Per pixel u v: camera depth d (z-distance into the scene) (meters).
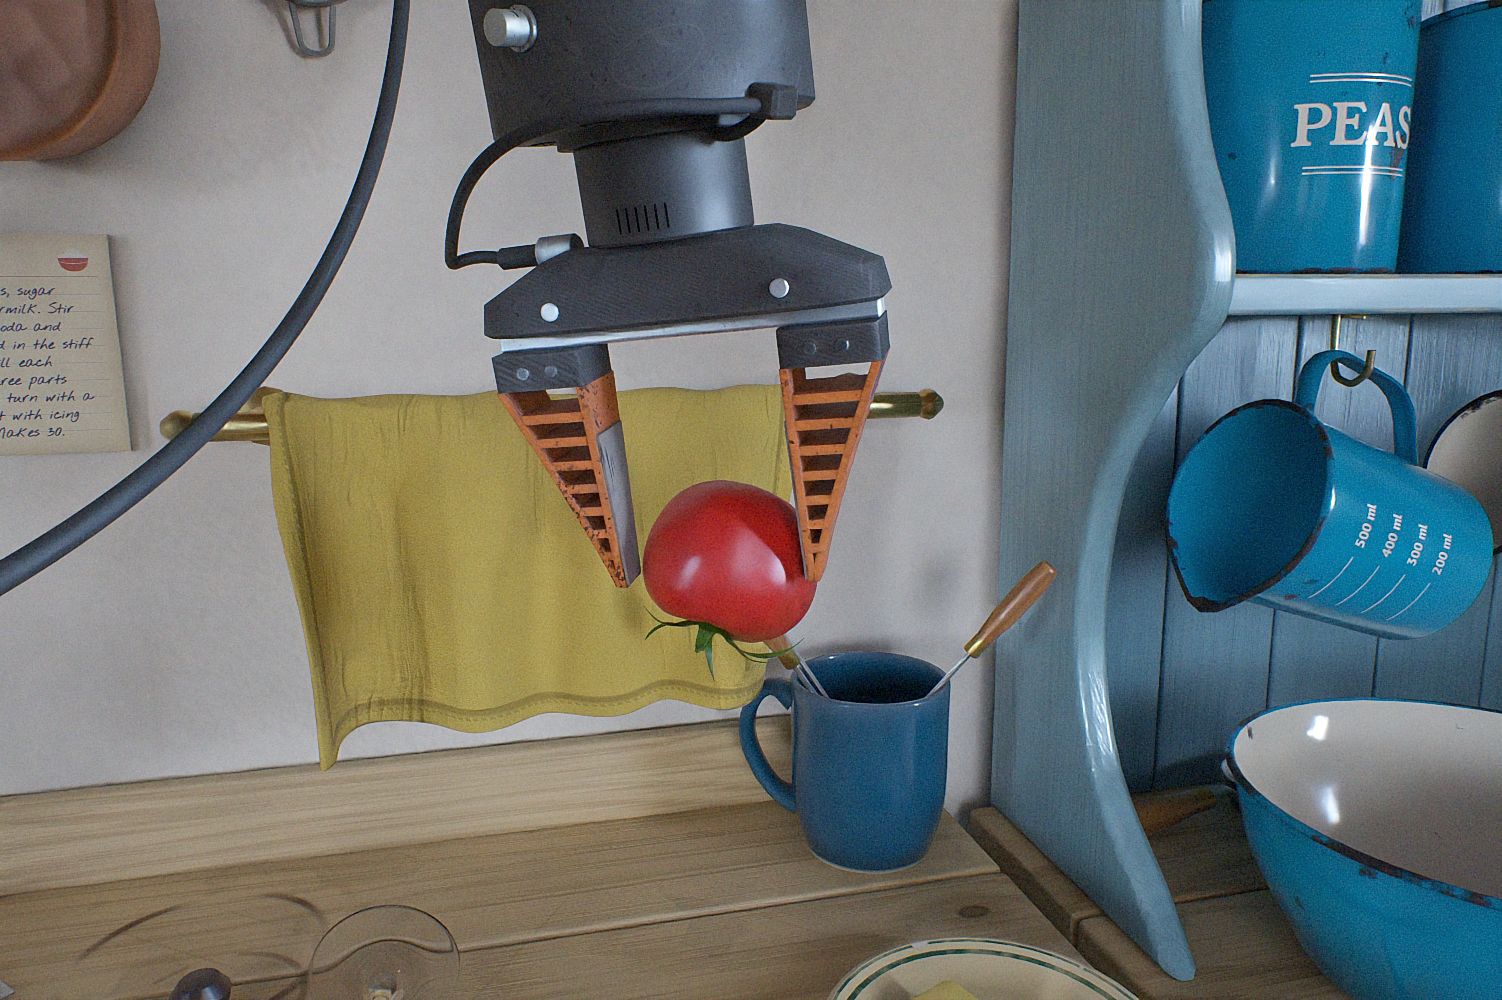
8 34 0.421
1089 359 0.519
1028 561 0.590
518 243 0.550
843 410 0.335
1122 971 0.498
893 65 0.582
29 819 0.523
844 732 0.523
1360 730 0.577
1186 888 0.562
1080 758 0.547
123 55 0.440
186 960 0.475
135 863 0.540
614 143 0.301
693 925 0.498
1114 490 0.522
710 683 0.534
